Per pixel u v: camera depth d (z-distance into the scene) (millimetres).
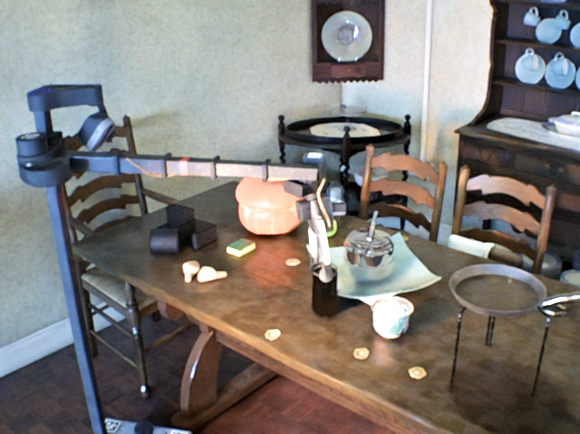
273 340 1796
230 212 2612
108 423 2350
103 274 2803
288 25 3648
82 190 2789
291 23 3661
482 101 3552
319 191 1747
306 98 3923
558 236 3032
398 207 2741
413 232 4129
